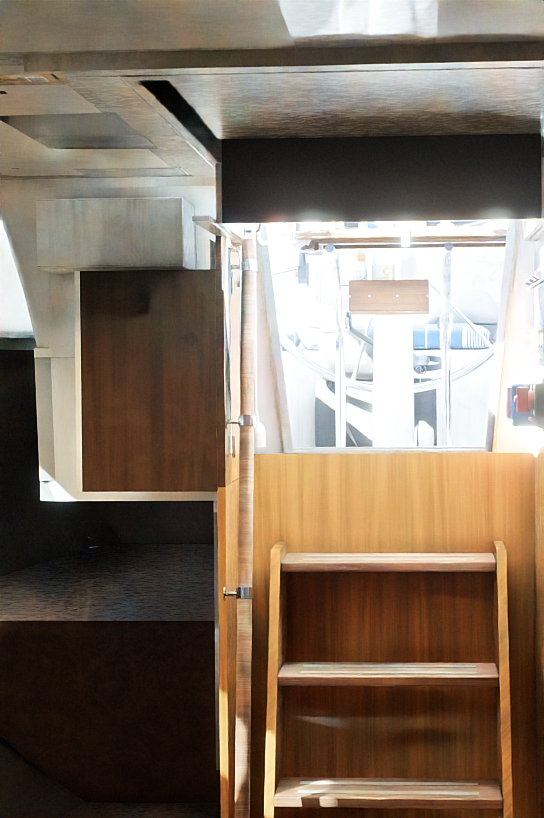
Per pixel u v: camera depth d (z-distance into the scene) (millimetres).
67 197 4578
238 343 4457
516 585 4567
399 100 3274
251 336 4198
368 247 5160
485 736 4581
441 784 4248
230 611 4234
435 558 4436
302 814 4620
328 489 4596
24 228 4608
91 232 4329
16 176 4521
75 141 3828
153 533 8866
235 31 2583
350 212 3789
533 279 4168
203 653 6187
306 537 4603
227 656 4161
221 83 3058
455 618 4580
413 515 4582
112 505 8878
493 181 3766
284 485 4604
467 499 4571
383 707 4599
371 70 2936
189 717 6196
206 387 4145
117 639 6208
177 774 6203
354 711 4604
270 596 4352
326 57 2730
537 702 4500
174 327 4147
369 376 5924
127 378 4158
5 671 6239
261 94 3186
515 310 4545
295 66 2890
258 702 4622
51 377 4661
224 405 4143
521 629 4568
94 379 4164
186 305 4144
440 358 6042
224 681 4157
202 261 4581
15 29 2553
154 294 4149
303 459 4599
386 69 2928
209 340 4142
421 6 2414
